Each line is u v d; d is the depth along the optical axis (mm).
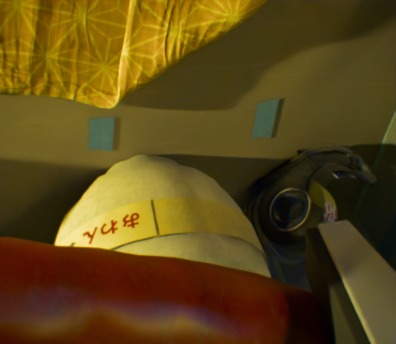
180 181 208
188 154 274
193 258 175
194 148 271
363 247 56
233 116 257
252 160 294
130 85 207
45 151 243
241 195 323
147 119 243
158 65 205
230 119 259
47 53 196
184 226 181
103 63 207
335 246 57
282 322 52
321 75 249
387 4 222
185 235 182
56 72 205
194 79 229
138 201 197
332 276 53
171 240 179
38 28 186
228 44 218
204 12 193
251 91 246
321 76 250
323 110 273
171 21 195
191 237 181
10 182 255
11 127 225
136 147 258
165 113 243
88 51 201
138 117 240
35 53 195
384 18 229
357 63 249
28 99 214
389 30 236
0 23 181
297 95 257
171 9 191
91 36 195
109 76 213
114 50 203
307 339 53
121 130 244
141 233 176
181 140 262
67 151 247
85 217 201
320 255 56
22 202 271
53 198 275
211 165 287
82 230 190
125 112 235
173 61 205
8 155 239
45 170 254
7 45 189
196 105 244
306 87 254
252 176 308
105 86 215
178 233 182
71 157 251
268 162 300
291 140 288
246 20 210
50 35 190
